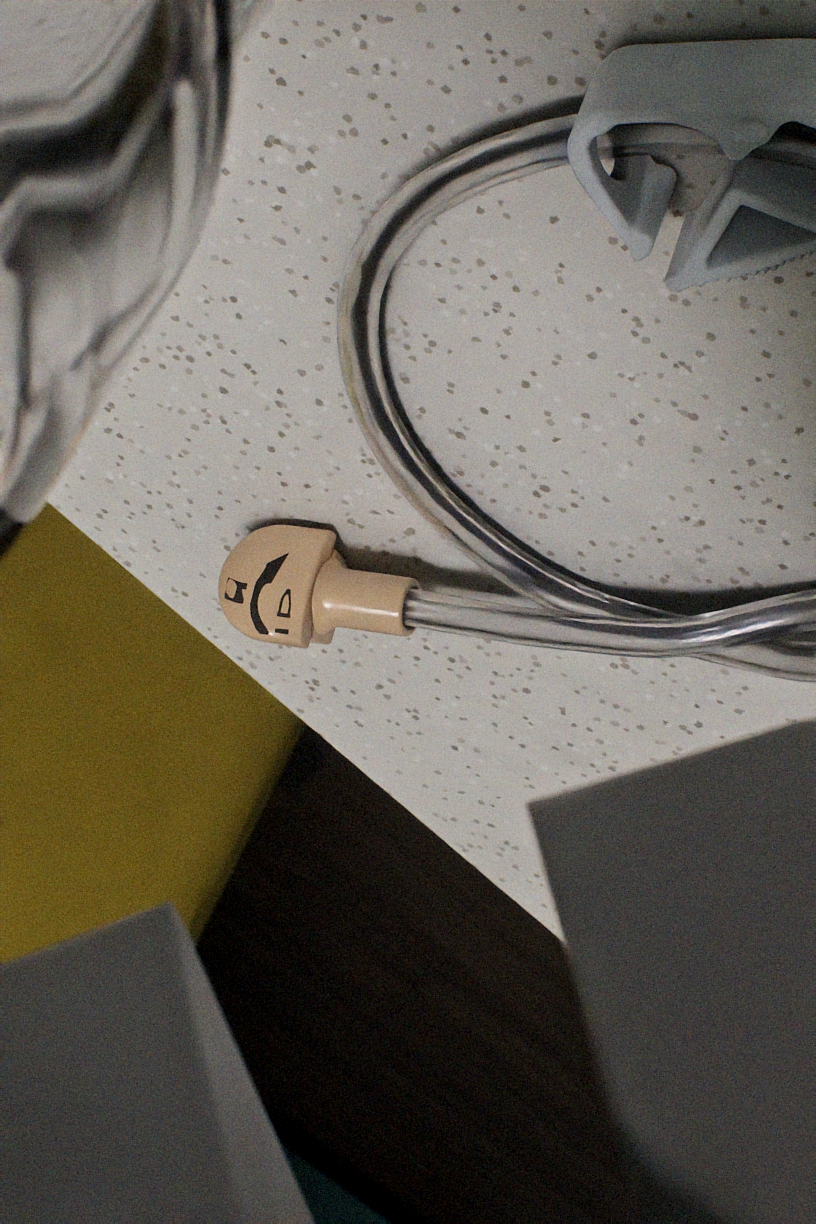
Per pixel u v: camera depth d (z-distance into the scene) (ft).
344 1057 8.100
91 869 3.397
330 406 0.682
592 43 0.541
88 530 0.780
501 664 0.752
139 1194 0.209
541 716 0.766
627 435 0.644
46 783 3.455
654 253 0.587
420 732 0.801
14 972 0.266
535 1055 7.541
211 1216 0.202
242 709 3.602
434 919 7.072
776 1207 0.179
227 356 0.682
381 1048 7.930
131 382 0.708
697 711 0.732
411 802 0.839
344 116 0.589
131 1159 0.216
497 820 0.827
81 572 3.667
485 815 0.827
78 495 0.766
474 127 0.576
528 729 0.775
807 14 0.511
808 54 0.506
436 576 0.728
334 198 0.614
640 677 0.729
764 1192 0.181
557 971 7.043
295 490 0.720
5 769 3.451
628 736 0.756
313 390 0.679
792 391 0.606
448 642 0.753
